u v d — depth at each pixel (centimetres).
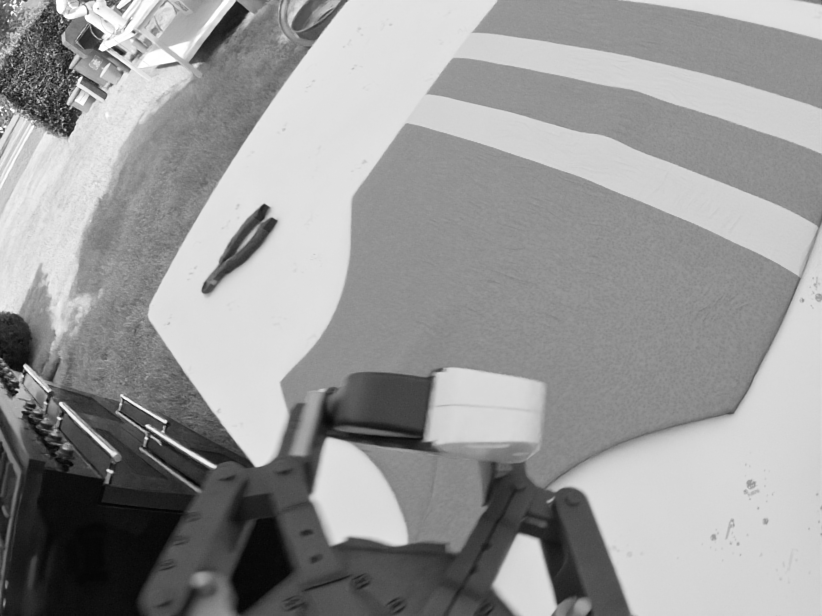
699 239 33.9
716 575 25.3
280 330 58.0
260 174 74.8
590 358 35.9
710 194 34.4
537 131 46.6
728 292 31.2
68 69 604.3
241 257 66.7
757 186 32.2
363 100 66.8
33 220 556.7
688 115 37.7
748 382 28.6
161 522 77.1
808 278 28.5
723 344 30.3
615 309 36.1
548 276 40.4
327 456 47.3
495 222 45.5
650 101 40.1
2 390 95.1
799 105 31.5
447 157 52.1
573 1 50.5
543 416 36.3
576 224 40.6
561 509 13.8
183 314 72.8
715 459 28.5
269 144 77.1
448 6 65.2
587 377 35.5
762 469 26.3
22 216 667.9
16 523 54.5
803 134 30.7
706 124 36.4
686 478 29.2
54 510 60.3
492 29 56.3
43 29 542.7
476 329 42.5
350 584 10.7
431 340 43.9
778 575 22.9
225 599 11.2
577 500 14.0
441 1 66.7
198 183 246.9
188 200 249.0
